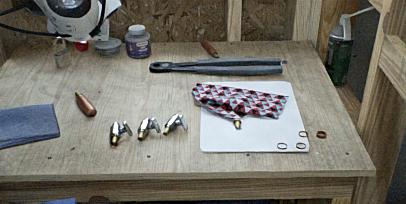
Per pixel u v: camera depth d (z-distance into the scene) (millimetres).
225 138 958
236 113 1035
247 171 876
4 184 930
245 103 1040
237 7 1319
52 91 1140
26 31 824
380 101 953
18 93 1134
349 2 1272
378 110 966
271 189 944
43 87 1157
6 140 958
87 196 951
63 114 1051
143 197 954
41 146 950
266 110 1033
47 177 880
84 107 1042
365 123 984
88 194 948
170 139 965
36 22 1489
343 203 968
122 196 952
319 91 1123
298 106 1067
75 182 929
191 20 1490
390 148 1024
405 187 1702
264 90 1122
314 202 1709
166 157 914
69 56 1254
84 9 768
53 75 1210
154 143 954
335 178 928
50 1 749
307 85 1148
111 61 1275
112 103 1089
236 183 934
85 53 1320
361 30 1345
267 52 1310
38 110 1026
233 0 1307
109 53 1292
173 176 881
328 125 1000
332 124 1003
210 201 1506
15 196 949
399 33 867
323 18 1299
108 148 942
